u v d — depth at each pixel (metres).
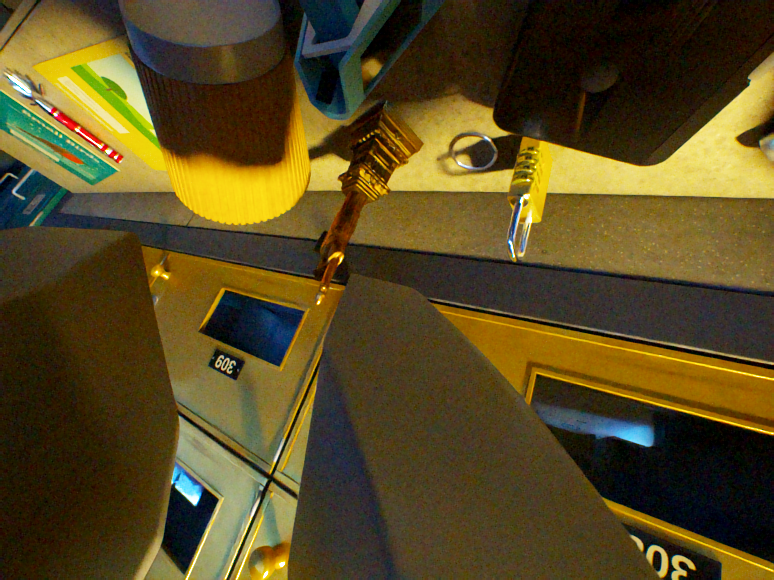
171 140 0.172
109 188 0.592
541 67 0.122
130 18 0.129
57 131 0.430
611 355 0.163
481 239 0.227
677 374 0.148
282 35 0.156
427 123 0.205
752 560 0.112
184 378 0.287
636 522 0.131
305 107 0.231
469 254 0.225
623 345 0.162
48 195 0.798
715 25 0.092
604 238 0.191
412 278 0.234
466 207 0.245
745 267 0.155
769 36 0.089
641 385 0.152
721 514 0.232
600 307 0.174
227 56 0.136
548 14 0.106
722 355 0.144
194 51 0.131
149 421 0.061
